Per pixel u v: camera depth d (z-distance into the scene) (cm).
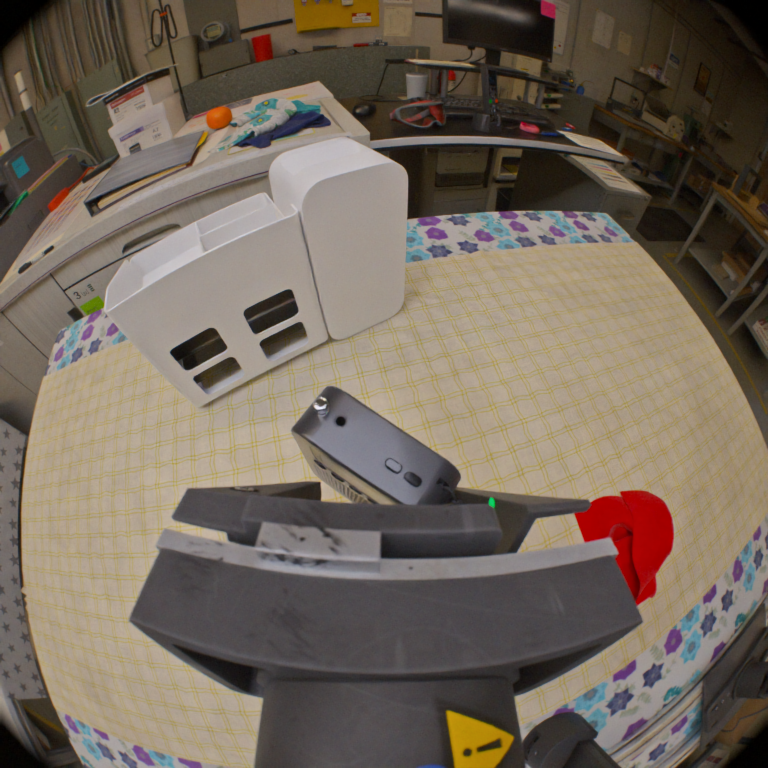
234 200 53.0
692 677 16.2
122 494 32.5
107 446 35.8
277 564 5.3
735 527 26.4
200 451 35.9
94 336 46.7
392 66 151.4
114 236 47.0
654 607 24.0
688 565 25.7
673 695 15.8
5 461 54.3
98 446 35.7
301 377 40.9
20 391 63.3
